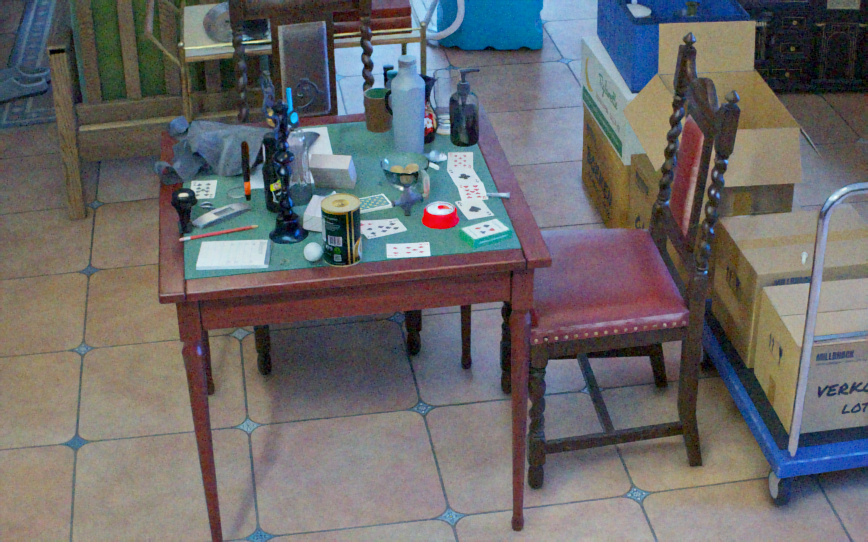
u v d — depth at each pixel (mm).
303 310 3100
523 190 4975
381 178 3401
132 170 5130
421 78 3416
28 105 5631
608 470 3696
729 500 3591
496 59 5956
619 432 3615
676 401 3946
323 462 3725
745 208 4104
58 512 3543
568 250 3651
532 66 5893
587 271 3572
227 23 4293
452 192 3340
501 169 3436
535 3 5926
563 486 3643
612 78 4496
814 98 5653
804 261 3660
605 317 3425
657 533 3490
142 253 4628
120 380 4030
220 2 4607
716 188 3317
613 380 4030
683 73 3526
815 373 3443
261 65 4818
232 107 4830
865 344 3425
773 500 3568
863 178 5070
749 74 4335
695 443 3666
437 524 3522
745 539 3467
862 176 5083
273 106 3017
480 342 4190
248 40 4171
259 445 3783
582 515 3549
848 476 3664
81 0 4481
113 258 4603
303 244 3142
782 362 3524
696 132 3418
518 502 3456
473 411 3911
